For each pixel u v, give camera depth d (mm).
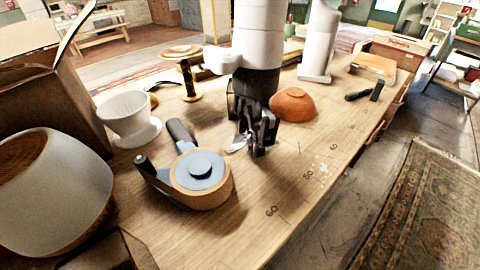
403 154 1298
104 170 242
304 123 428
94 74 2593
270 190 298
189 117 450
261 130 271
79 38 4790
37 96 214
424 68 2756
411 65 1528
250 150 340
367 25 5381
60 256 209
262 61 230
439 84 1881
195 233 246
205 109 475
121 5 5065
